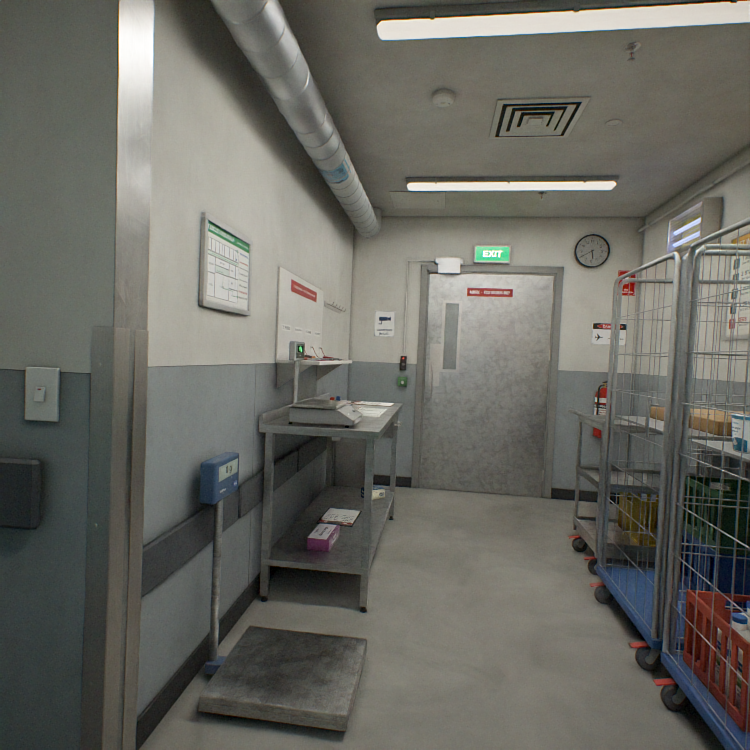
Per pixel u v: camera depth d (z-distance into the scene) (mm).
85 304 1072
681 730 1773
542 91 2482
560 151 3171
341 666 1906
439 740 1669
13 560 1114
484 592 2730
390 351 4832
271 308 2619
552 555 3297
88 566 1088
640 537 2987
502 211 4483
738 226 1572
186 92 1692
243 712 1701
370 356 4859
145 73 1135
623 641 2316
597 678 2035
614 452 4590
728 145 3006
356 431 2408
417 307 4784
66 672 1105
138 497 1177
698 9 1801
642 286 4471
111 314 1065
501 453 4724
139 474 1176
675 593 1918
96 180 1060
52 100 1067
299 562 2489
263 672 1852
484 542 3474
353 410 2665
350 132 3022
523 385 4677
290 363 2699
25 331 1093
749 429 1605
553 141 3032
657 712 1857
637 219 4501
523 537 3608
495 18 1889
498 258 4627
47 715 1114
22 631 1116
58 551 1099
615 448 4588
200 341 1865
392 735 1681
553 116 2717
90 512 1083
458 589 2752
